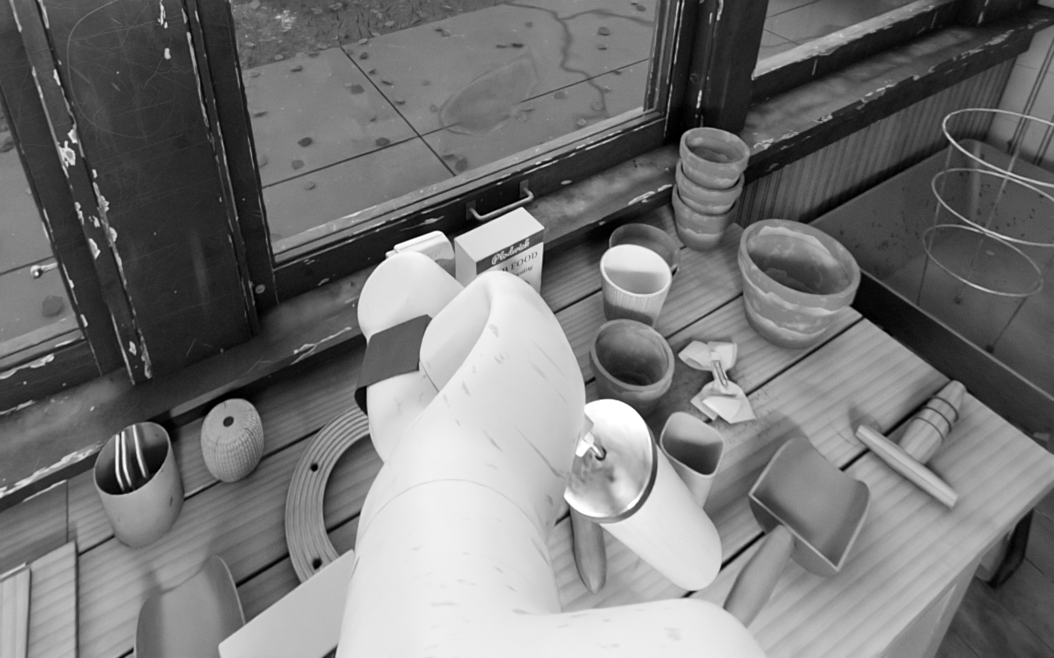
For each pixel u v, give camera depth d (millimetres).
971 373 1341
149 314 866
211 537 786
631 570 743
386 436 410
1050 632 1365
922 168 1746
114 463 807
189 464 862
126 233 810
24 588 725
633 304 958
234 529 792
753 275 957
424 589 219
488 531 247
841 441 863
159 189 810
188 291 882
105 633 711
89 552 778
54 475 813
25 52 723
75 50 707
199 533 790
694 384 939
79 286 851
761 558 685
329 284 1053
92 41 712
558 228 1148
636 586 730
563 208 1193
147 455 837
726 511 793
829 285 996
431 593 216
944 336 1334
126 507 747
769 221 1040
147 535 774
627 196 1215
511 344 355
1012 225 1736
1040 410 1230
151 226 822
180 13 746
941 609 952
